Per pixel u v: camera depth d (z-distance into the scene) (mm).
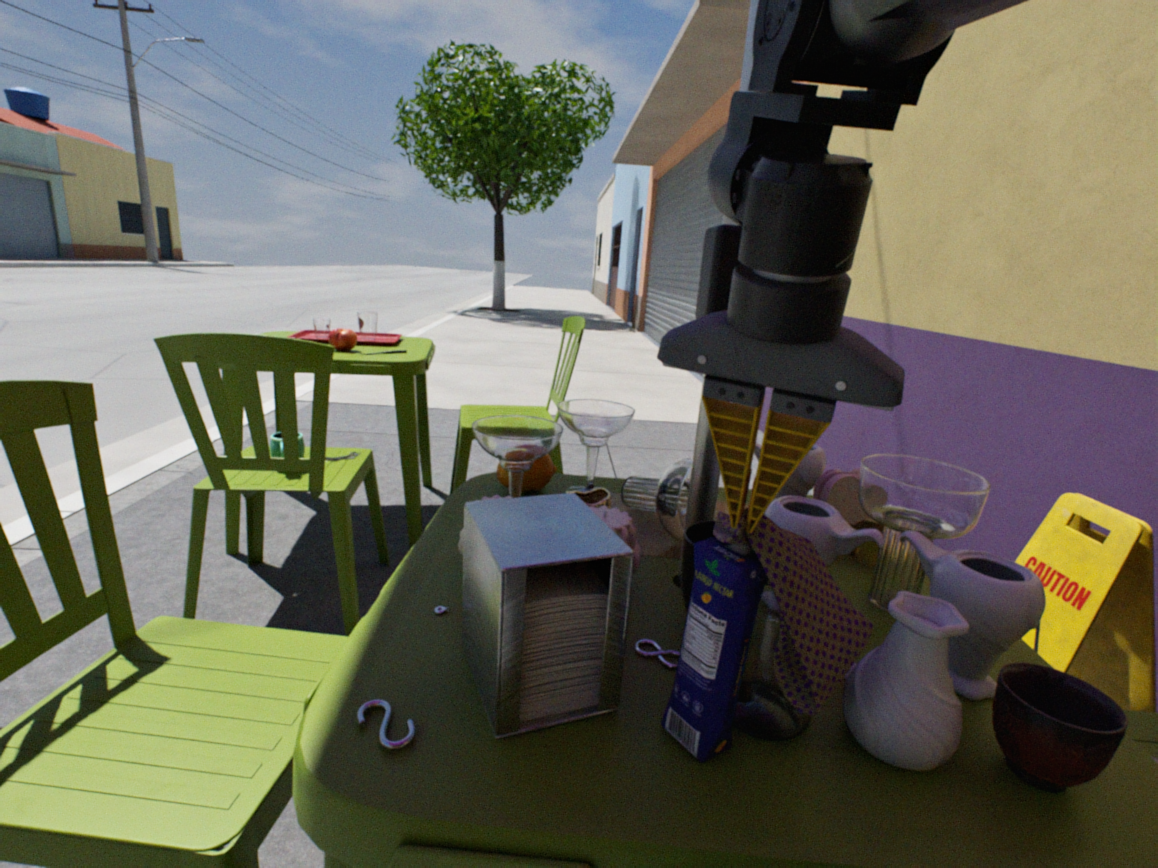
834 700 523
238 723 803
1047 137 1925
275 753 760
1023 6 2061
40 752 739
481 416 2454
